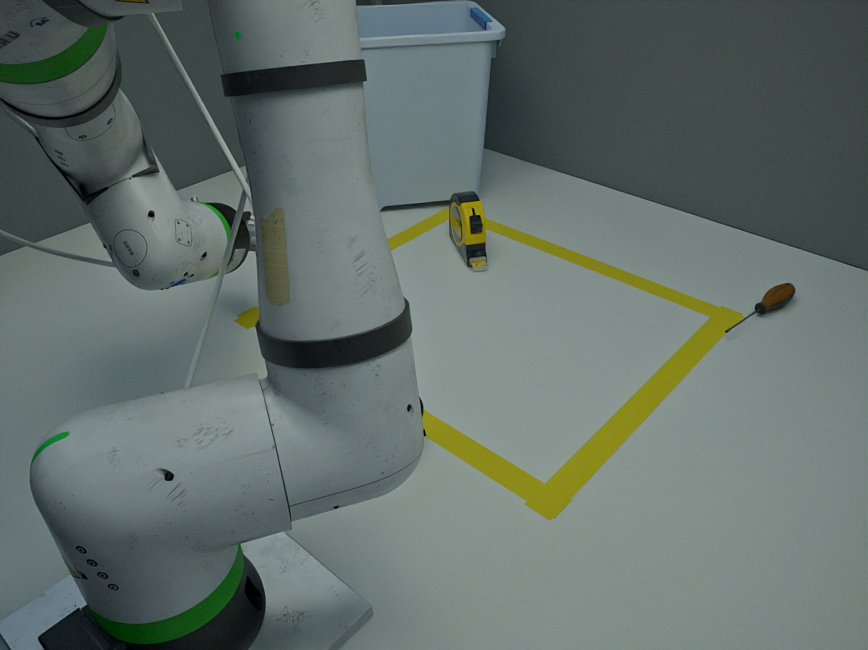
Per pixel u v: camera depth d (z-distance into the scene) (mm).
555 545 775
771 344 1068
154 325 1113
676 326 1107
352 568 752
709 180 1364
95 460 519
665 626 696
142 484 520
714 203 1378
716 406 957
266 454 546
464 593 727
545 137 1574
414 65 1259
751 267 1251
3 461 877
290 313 538
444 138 1353
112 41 578
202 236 862
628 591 728
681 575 743
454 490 839
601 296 1177
